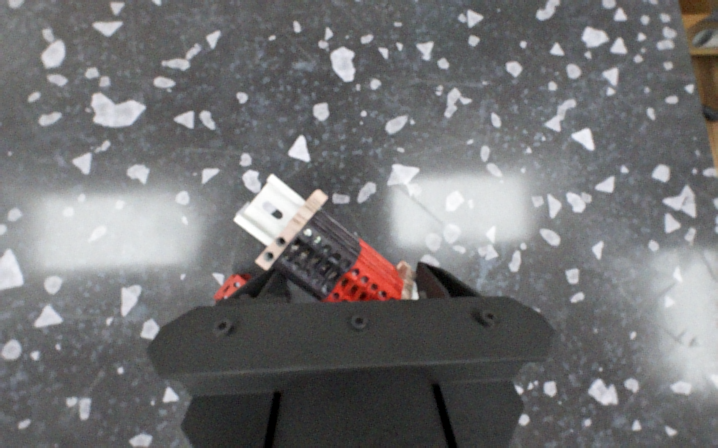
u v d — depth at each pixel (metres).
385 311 0.077
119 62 0.268
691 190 0.293
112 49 0.269
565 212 0.282
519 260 0.273
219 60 0.275
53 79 0.263
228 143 0.267
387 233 0.268
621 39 0.307
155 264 0.252
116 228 0.253
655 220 0.287
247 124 0.270
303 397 0.077
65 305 0.243
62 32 0.268
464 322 0.075
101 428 0.235
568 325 0.270
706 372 0.274
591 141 0.292
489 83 0.291
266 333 0.071
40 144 0.256
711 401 0.271
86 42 0.268
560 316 0.270
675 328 0.277
